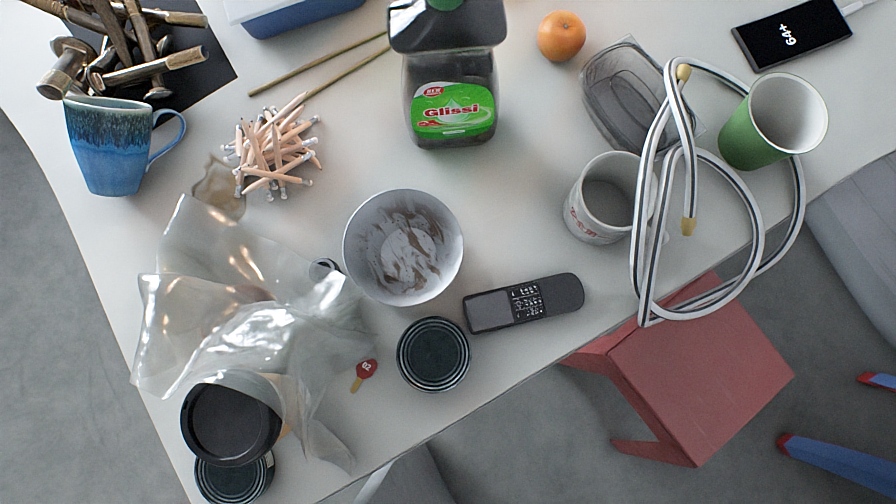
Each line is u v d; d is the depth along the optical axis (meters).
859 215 1.191
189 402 0.422
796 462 1.263
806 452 1.163
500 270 0.603
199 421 0.428
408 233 0.606
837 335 1.323
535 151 0.630
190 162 0.625
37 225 1.366
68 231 1.363
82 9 0.617
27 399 1.283
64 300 1.329
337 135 0.632
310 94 0.637
